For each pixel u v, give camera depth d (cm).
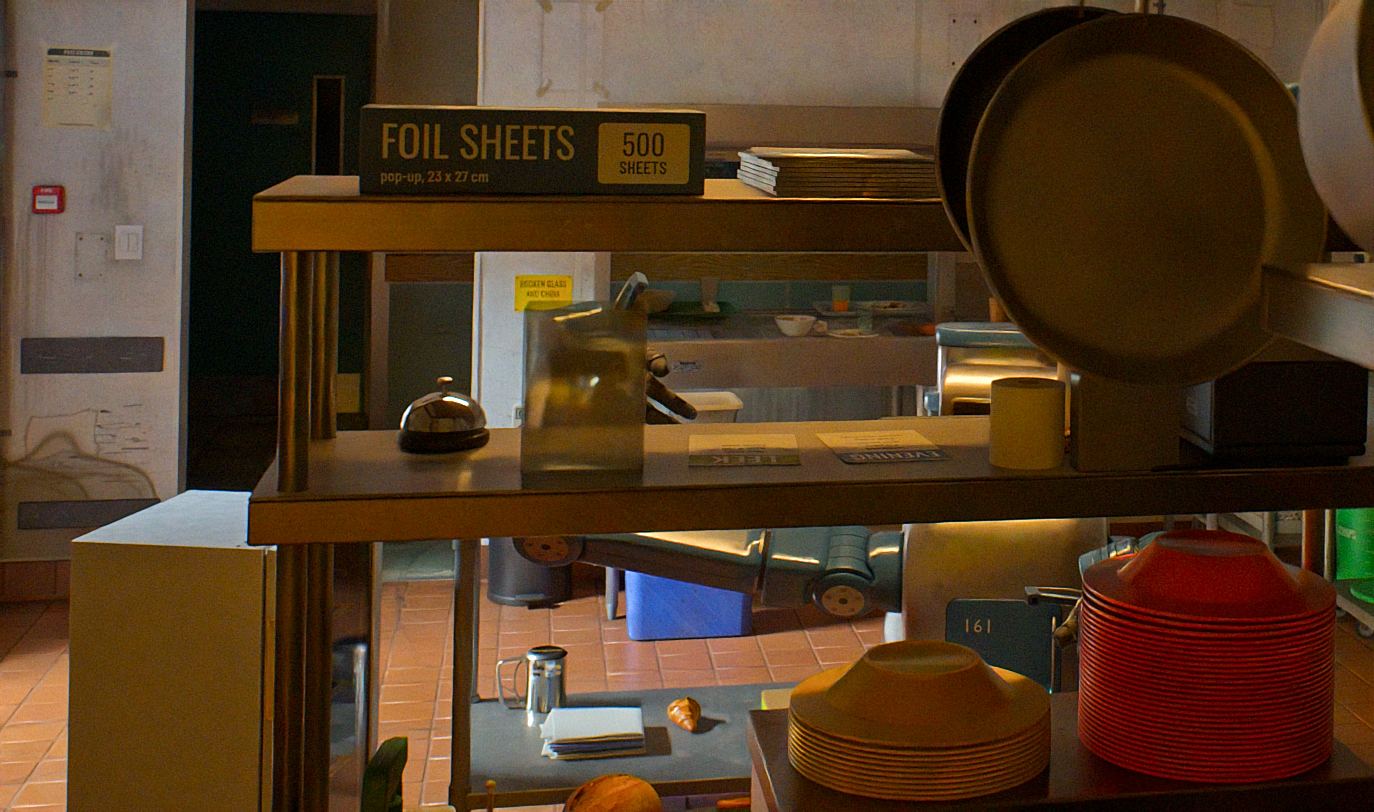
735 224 172.9
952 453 189.3
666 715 472.9
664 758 443.5
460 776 418.5
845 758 182.1
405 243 166.2
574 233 169.6
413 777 497.4
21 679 568.3
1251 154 145.8
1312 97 74.5
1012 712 188.2
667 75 699.2
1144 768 188.7
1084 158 142.6
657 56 698.3
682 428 199.2
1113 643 191.1
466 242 167.4
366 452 183.5
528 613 648.1
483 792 420.3
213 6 979.0
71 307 653.0
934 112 705.4
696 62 701.6
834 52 713.6
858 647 618.1
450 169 170.6
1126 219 142.5
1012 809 180.4
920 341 664.7
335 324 190.0
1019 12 730.1
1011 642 299.4
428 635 620.9
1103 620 192.6
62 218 652.0
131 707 389.7
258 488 167.1
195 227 979.8
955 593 299.5
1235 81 144.5
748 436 194.8
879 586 303.3
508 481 172.2
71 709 390.7
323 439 189.2
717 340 648.6
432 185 170.3
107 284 655.6
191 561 388.4
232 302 984.5
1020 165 141.3
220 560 387.9
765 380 652.2
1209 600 190.1
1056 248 140.8
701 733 460.7
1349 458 191.3
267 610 387.2
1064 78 143.2
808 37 711.2
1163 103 144.8
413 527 166.7
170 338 660.6
